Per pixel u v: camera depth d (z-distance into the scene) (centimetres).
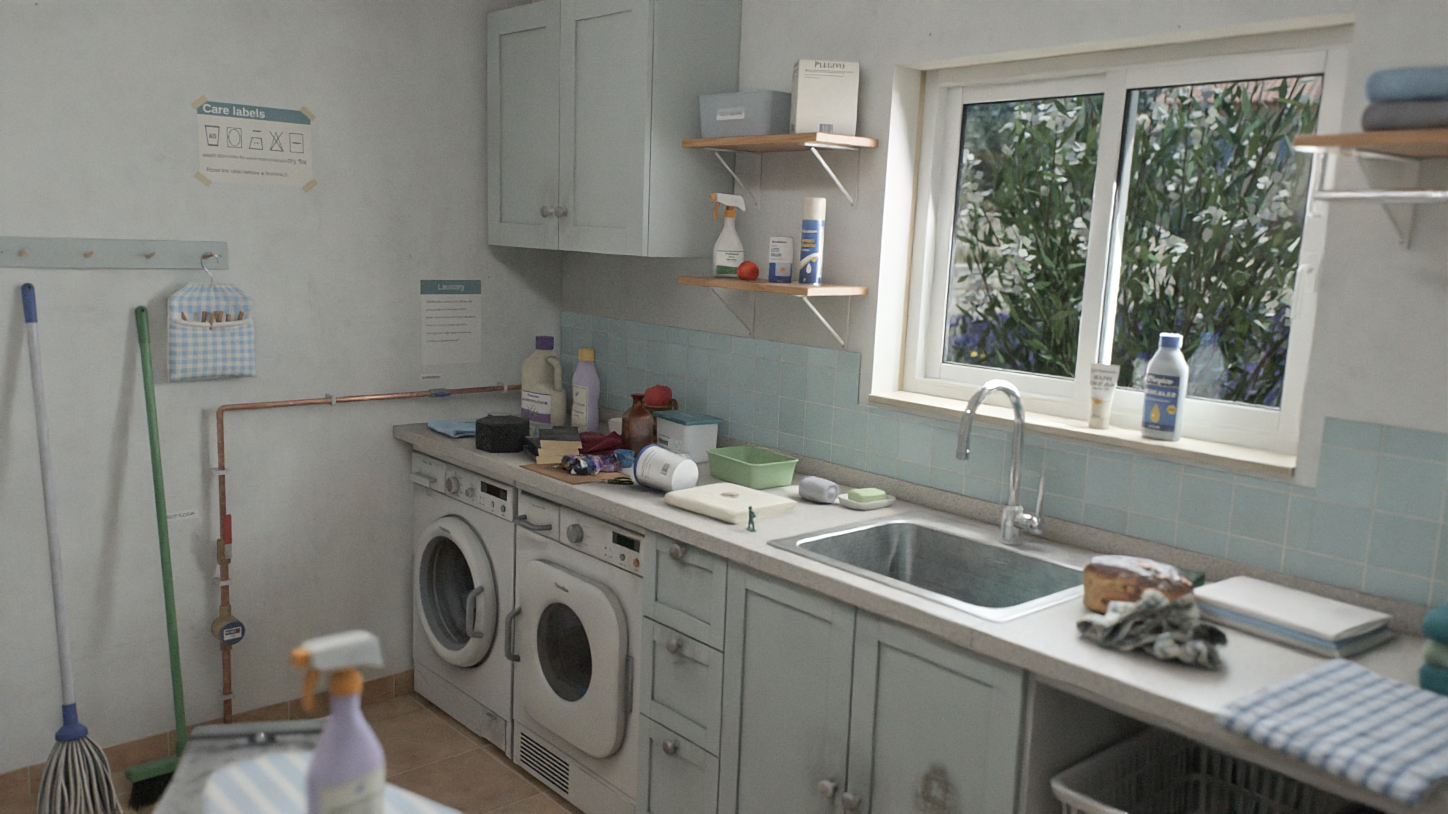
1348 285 199.3
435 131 345.1
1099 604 197.5
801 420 300.5
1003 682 187.2
